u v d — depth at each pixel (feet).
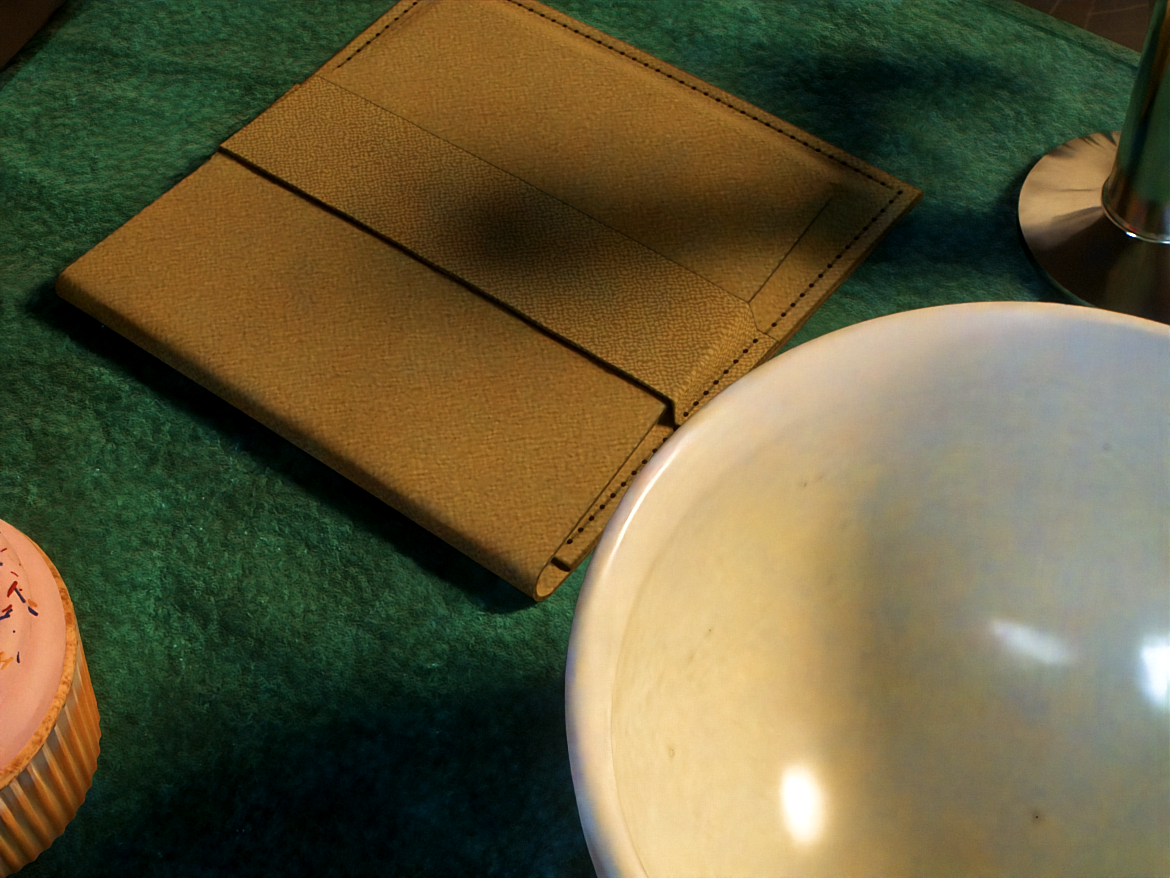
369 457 1.057
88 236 1.187
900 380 0.813
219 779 1.013
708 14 1.218
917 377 0.813
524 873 0.973
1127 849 0.892
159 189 1.198
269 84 1.230
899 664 0.922
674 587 0.832
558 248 1.104
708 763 0.885
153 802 1.011
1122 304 1.069
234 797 1.007
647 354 1.064
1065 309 0.786
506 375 1.072
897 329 0.792
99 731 1.024
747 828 0.893
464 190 1.131
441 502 1.040
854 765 0.919
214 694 1.035
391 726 1.016
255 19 1.258
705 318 1.071
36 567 0.929
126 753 1.025
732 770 0.894
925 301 1.100
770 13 1.213
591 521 1.048
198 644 1.049
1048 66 1.171
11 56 1.276
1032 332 0.793
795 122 1.170
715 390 1.072
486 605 1.041
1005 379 0.818
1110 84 1.161
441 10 1.207
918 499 0.883
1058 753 0.914
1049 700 0.916
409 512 1.050
